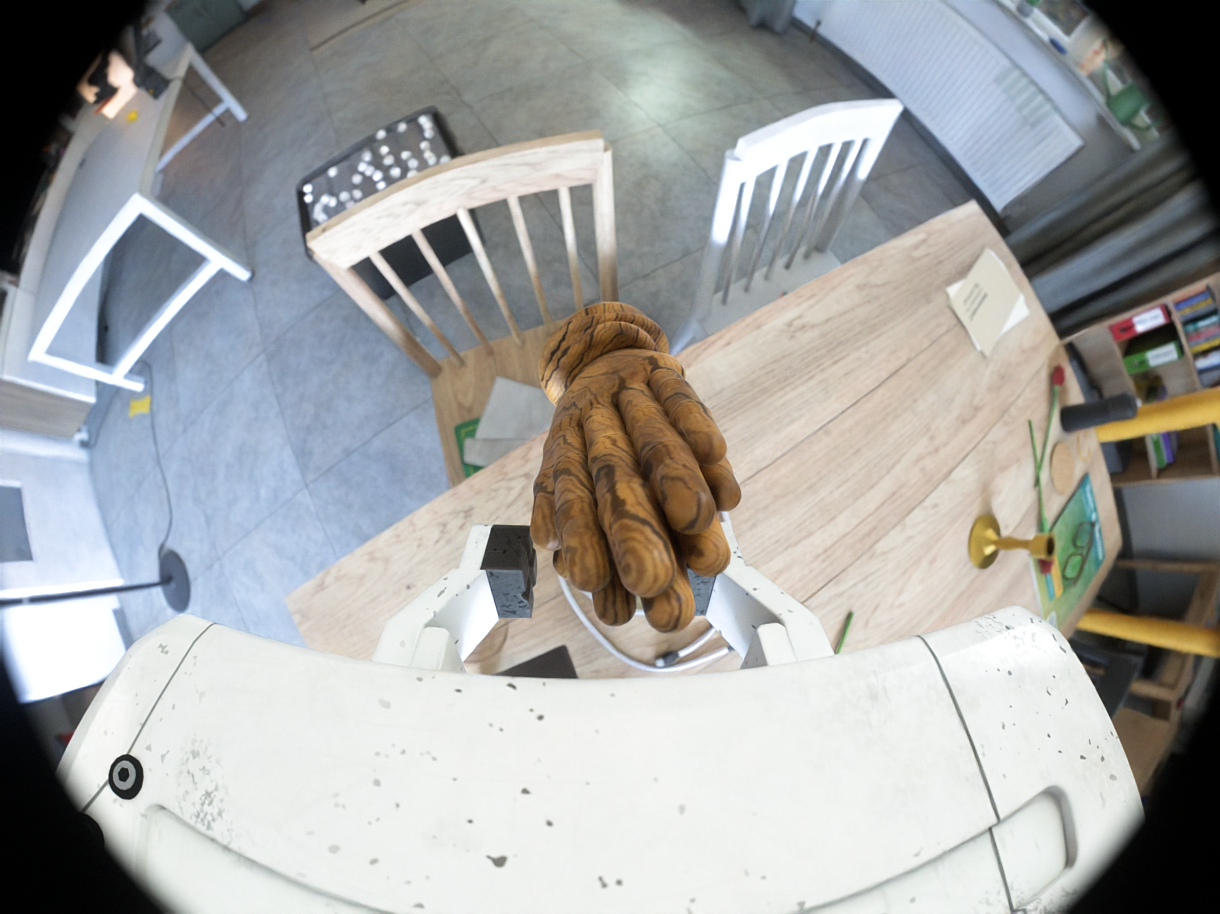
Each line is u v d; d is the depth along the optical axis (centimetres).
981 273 52.7
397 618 7.1
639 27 150.6
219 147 142.4
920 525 47.7
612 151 137.5
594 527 7.6
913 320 51.3
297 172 137.2
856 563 47.1
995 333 51.3
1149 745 40.8
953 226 54.2
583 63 145.2
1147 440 83.8
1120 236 63.3
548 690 5.5
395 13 156.1
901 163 142.4
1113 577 119.7
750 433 48.8
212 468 120.2
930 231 53.7
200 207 136.3
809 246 79.9
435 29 151.3
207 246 99.8
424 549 46.5
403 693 5.1
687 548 7.4
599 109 140.7
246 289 129.4
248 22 170.4
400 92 143.1
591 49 147.0
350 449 122.4
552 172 43.7
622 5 154.2
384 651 6.4
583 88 142.5
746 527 47.5
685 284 130.6
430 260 51.7
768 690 5.4
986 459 49.1
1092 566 46.6
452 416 78.2
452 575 8.4
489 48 147.3
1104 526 48.0
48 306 54.5
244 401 123.7
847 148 141.8
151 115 65.1
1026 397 50.6
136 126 65.0
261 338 126.8
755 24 148.9
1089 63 42.4
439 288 129.3
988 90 90.4
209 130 145.6
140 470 118.7
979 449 49.2
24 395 63.9
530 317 128.3
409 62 146.8
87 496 107.9
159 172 142.6
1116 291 81.6
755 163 44.4
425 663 6.4
